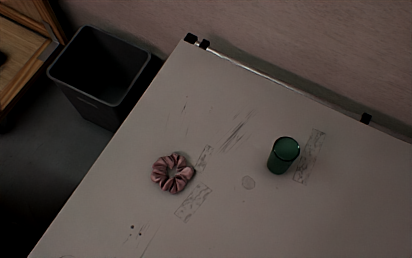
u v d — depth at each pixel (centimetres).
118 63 180.8
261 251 102.0
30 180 179.1
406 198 107.0
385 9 93.6
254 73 123.2
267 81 122.1
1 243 149.4
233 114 117.4
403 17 93.1
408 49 100.1
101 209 105.5
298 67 127.6
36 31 192.1
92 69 184.1
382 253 101.6
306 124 116.5
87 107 169.2
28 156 183.6
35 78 185.2
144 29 156.3
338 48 111.6
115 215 105.0
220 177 109.6
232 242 102.7
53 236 102.6
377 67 110.5
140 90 166.5
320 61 119.9
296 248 102.4
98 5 158.9
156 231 103.5
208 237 103.1
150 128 115.1
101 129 189.5
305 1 103.4
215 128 115.5
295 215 105.8
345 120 117.3
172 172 109.9
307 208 106.6
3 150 184.5
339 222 105.3
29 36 191.3
